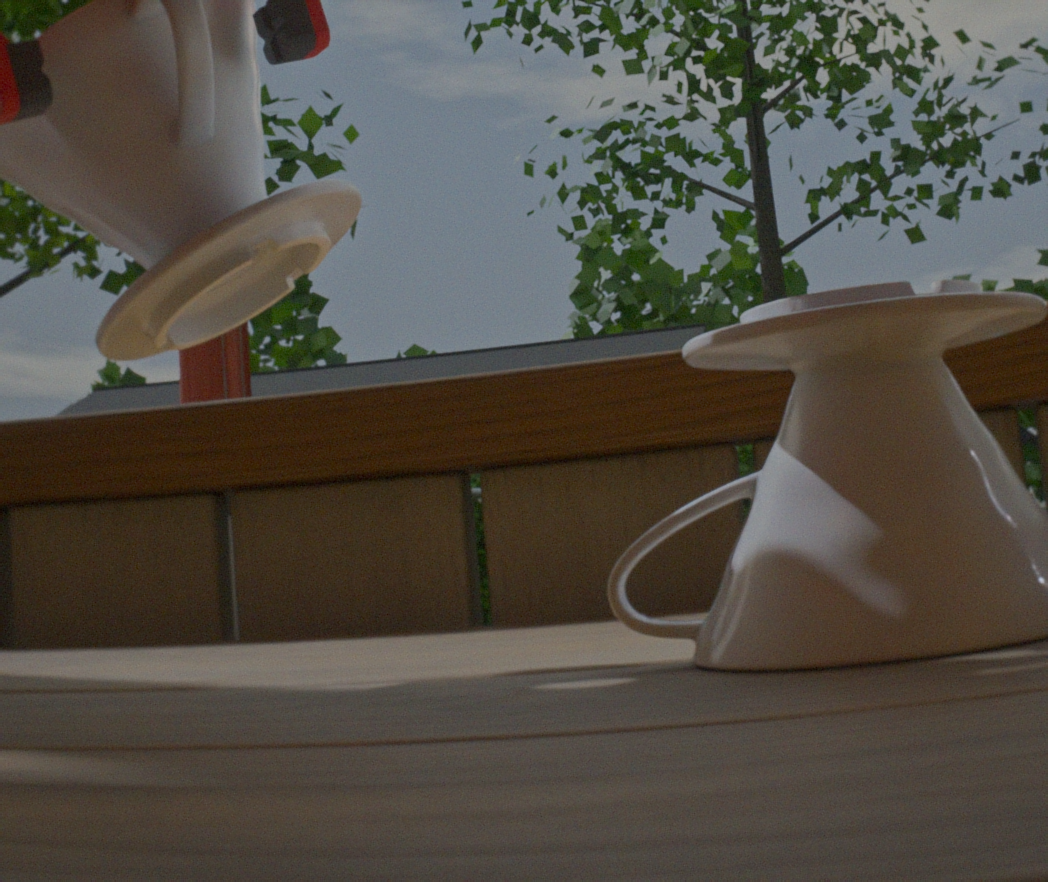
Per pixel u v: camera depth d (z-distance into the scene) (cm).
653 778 18.7
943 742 18.9
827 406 34.7
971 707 21.8
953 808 14.5
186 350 279.0
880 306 32.5
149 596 71.2
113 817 18.1
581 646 44.9
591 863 13.9
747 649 32.1
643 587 66.6
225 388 275.7
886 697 24.8
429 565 68.8
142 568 71.6
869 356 34.8
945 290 34.5
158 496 72.5
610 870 13.5
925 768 17.1
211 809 18.5
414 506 69.6
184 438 69.1
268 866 14.7
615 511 67.7
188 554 71.3
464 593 68.2
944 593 30.9
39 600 72.4
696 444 67.3
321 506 70.5
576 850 14.6
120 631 71.1
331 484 70.8
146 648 61.7
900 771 17.1
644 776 19.0
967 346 62.8
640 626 35.4
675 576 66.4
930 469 33.0
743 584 33.6
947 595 30.9
